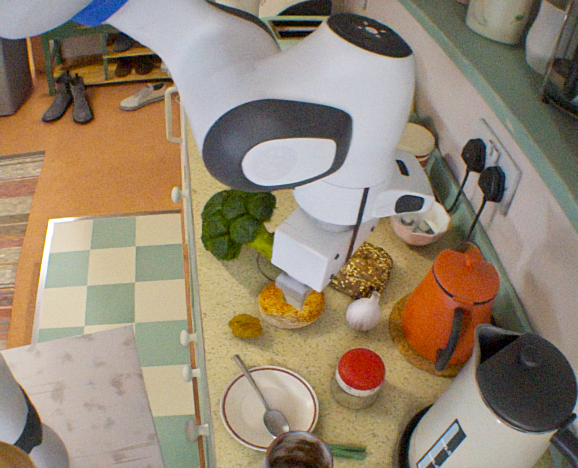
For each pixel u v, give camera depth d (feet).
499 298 2.855
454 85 3.206
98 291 6.615
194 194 3.369
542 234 2.497
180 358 6.096
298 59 1.275
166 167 8.172
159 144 8.536
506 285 2.794
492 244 2.999
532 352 1.733
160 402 5.737
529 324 2.636
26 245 7.042
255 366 2.630
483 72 1.789
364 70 1.254
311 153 1.344
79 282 6.686
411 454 2.217
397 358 2.699
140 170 8.105
